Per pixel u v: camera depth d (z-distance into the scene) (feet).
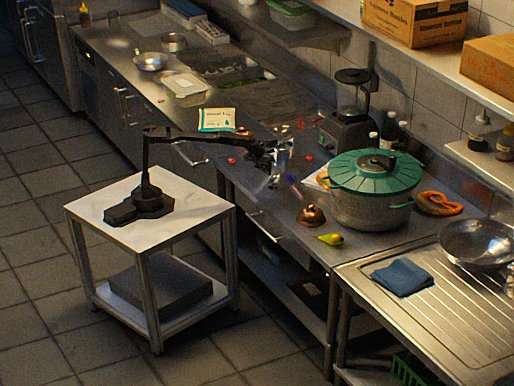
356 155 10.786
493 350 9.023
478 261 10.207
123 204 11.599
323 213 10.927
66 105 19.080
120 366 12.410
